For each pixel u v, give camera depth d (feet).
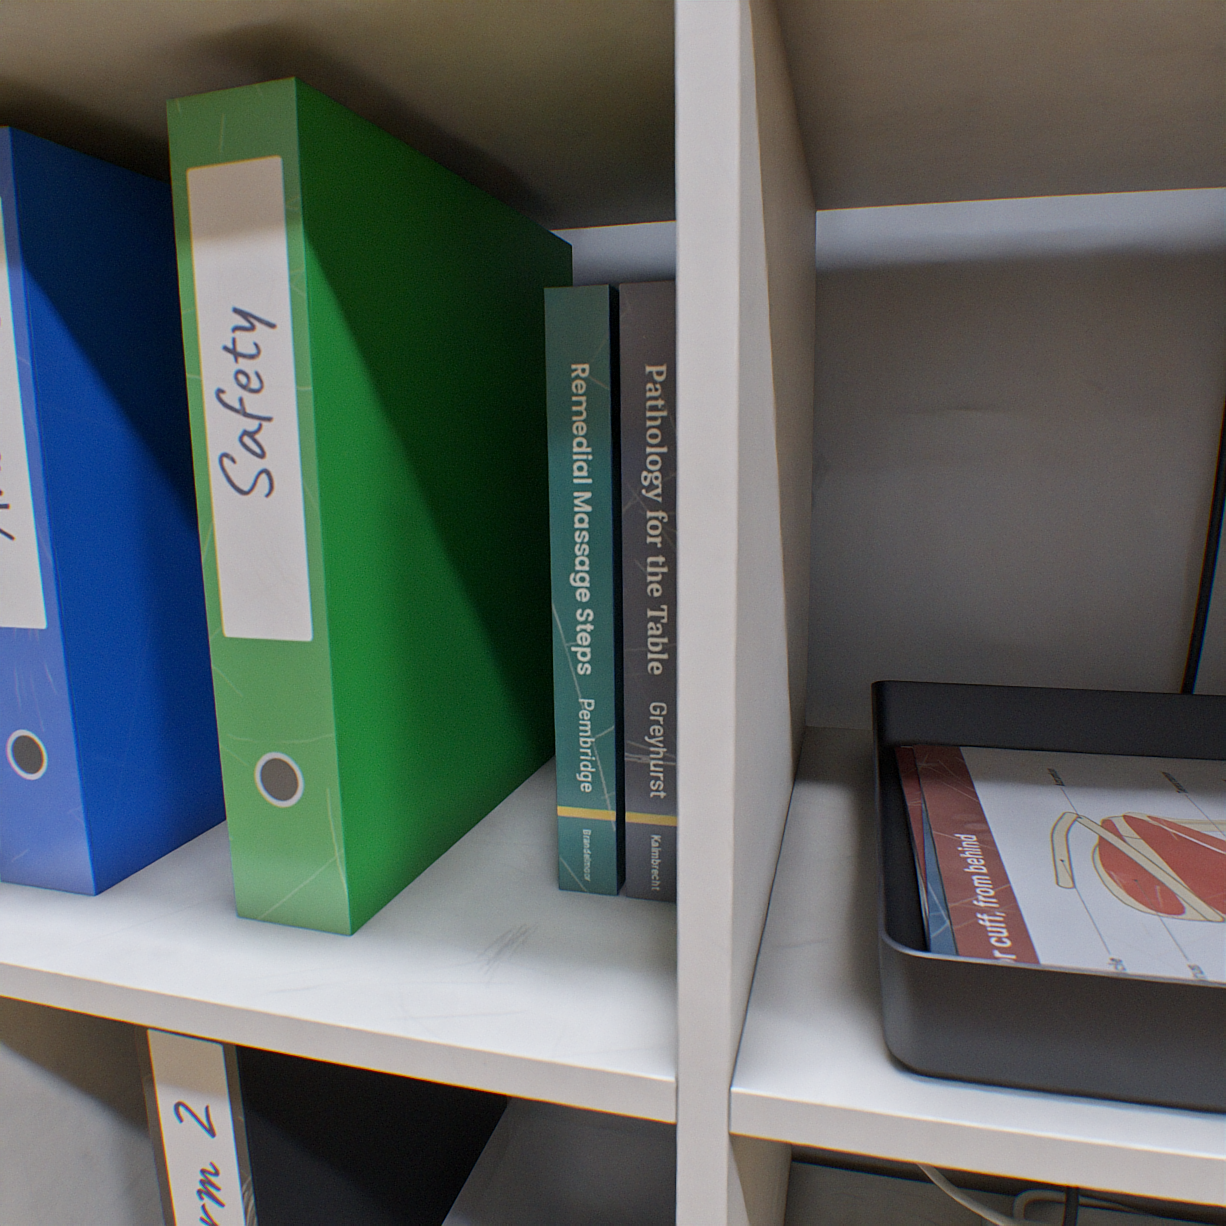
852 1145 0.875
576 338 1.171
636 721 1.243
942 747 1.810
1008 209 1.865
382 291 1.204
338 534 1.133
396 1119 1.748
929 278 1.927
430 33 1.058
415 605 1.325
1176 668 1.937
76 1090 1.546
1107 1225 2.070
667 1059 0.944
